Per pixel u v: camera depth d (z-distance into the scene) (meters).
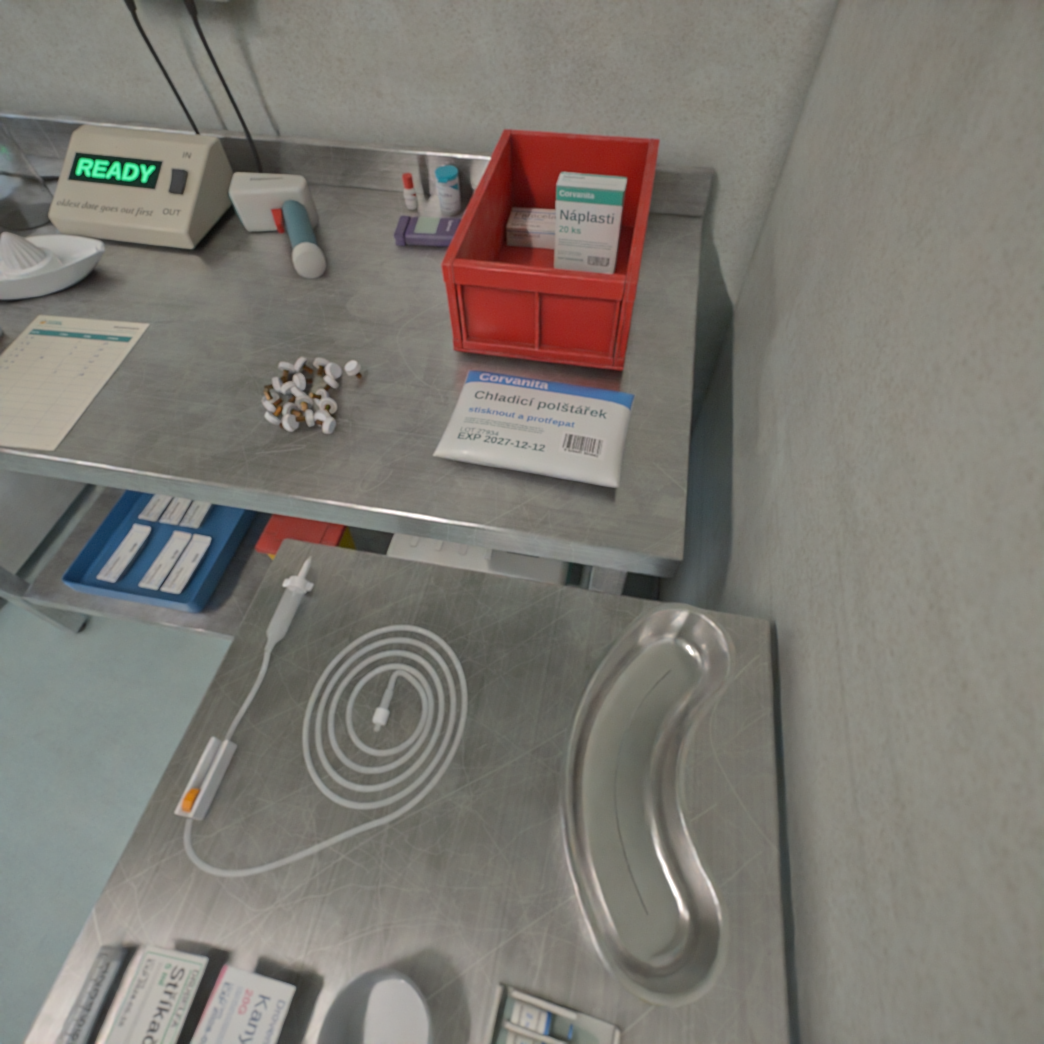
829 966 0.346
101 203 0.817
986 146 0.317
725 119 0.768
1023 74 0.297
